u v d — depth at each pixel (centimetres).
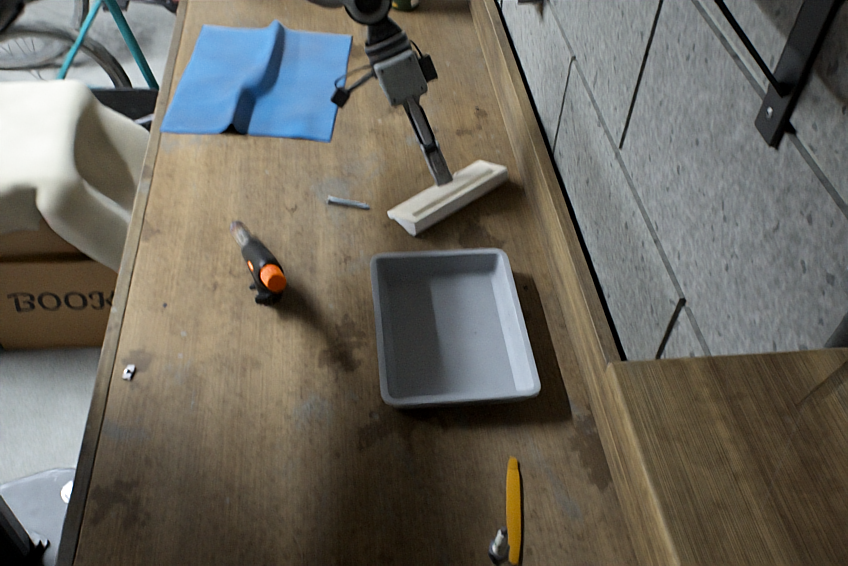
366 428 92.3
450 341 101.7
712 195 68.6
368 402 94.8
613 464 88.4
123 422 91.2
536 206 117.1
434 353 100.2
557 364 100.4
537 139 118.6
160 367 96.9
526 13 130.1
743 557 26.4
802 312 56.0
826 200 52.7
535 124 121.3
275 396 94.7
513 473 88.7
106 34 318.1
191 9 158.7
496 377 98.0
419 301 106.3
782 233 58.1
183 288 106.1
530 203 120.6
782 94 55.7
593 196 100.3
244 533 82.6
